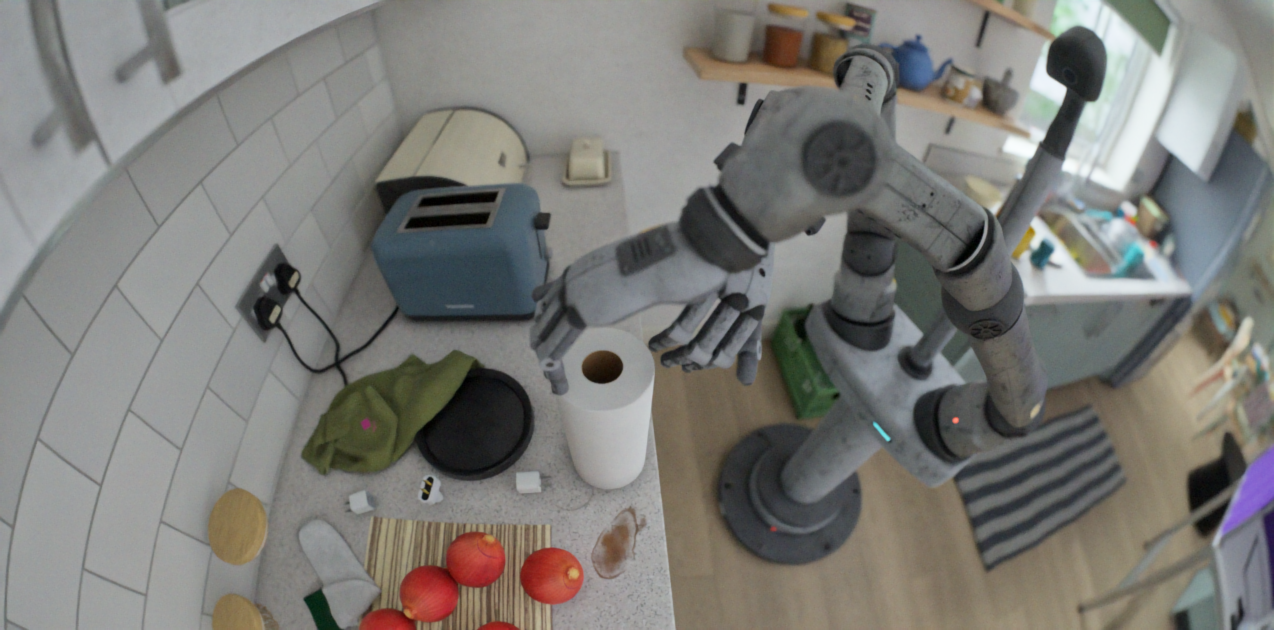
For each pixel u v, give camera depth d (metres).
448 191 0.686
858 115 0.197
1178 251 1.008
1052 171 0.400
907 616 1.058
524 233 0.621
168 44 0.084
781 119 0.218
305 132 0.610
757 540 1.259
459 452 0.560
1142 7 0.514
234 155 0.437
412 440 0.566
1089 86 0.263
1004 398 0.453
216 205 0.414
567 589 0.406
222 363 0.432
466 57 0.910
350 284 0.804
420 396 0.590
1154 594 0.704
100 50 0.060
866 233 0.744
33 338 0.126
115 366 0.243
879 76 0.418
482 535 0.439
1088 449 1.361
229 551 0.317
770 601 1.156
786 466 1.280
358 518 0.496
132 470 0.244
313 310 0.646
